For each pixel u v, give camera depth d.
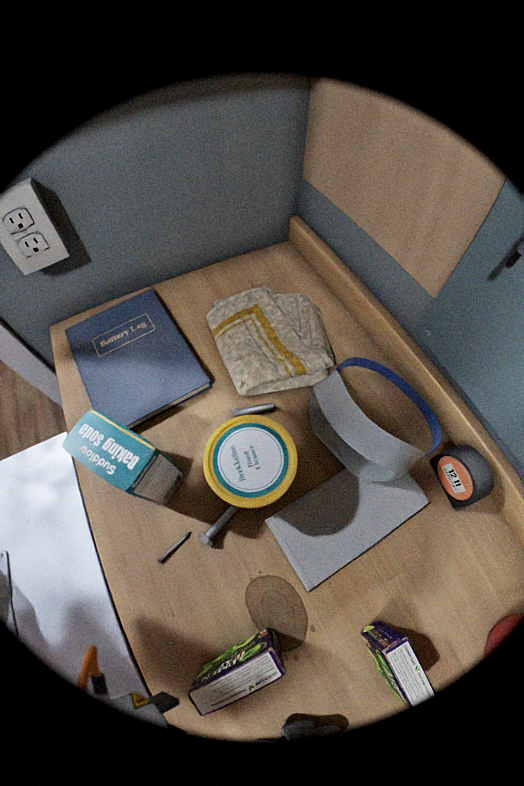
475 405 0.337
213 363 0.446
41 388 0.576
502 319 0.262
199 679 0.241
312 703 0.267
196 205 0.434
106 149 0.311
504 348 0.273
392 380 0.429
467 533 0.341
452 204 0.266
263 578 0.324
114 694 0.287
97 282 0.464
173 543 0.339
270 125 0.372
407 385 0.410
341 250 0.467
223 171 0.406
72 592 0.339
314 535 0.341
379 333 0.443
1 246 0.338
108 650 0.311
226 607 0.311
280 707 0.265
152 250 0.465
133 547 0.336
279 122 0.372
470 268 0.271
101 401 0.398
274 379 0.400
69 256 0.405
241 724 0.256
